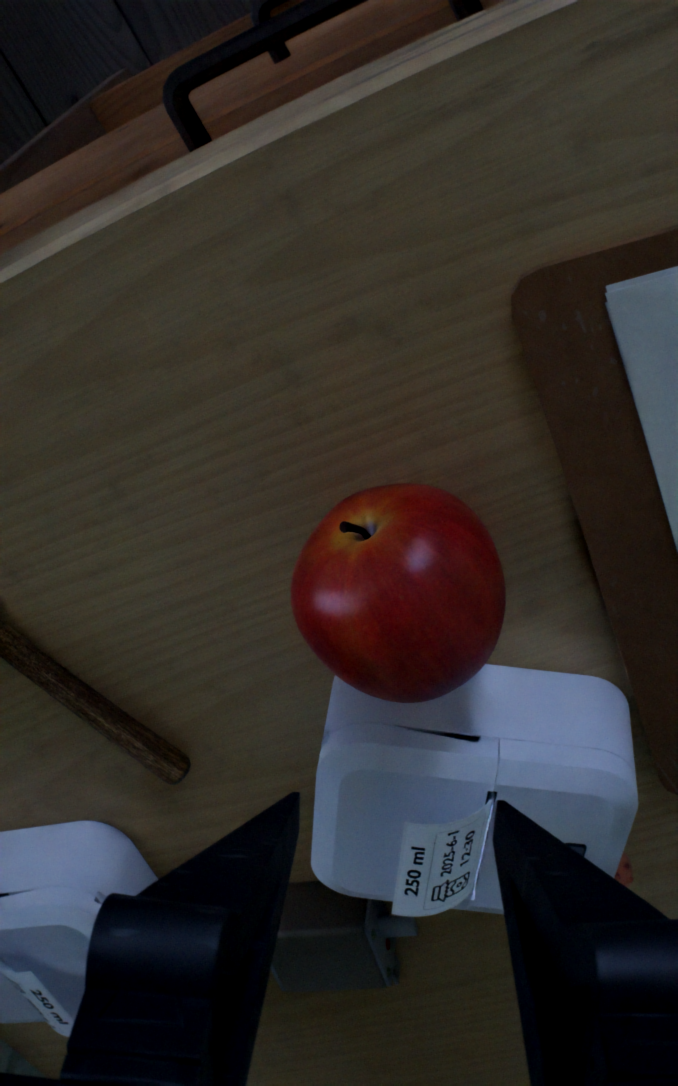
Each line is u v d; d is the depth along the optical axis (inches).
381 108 12.14
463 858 15.36
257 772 18.30
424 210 12.76
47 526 15.95
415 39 16.65
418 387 14.06
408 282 13.29
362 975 19.31
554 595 15.62
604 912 7.40
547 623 15.91
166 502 15.48
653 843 18.27
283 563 15.84
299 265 13.32
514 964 8.50
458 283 13.22
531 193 12.50
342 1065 23.34
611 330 13.18
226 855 8.09
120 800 19.12
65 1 44.24
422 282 13.27
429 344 13.71
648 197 12.35
